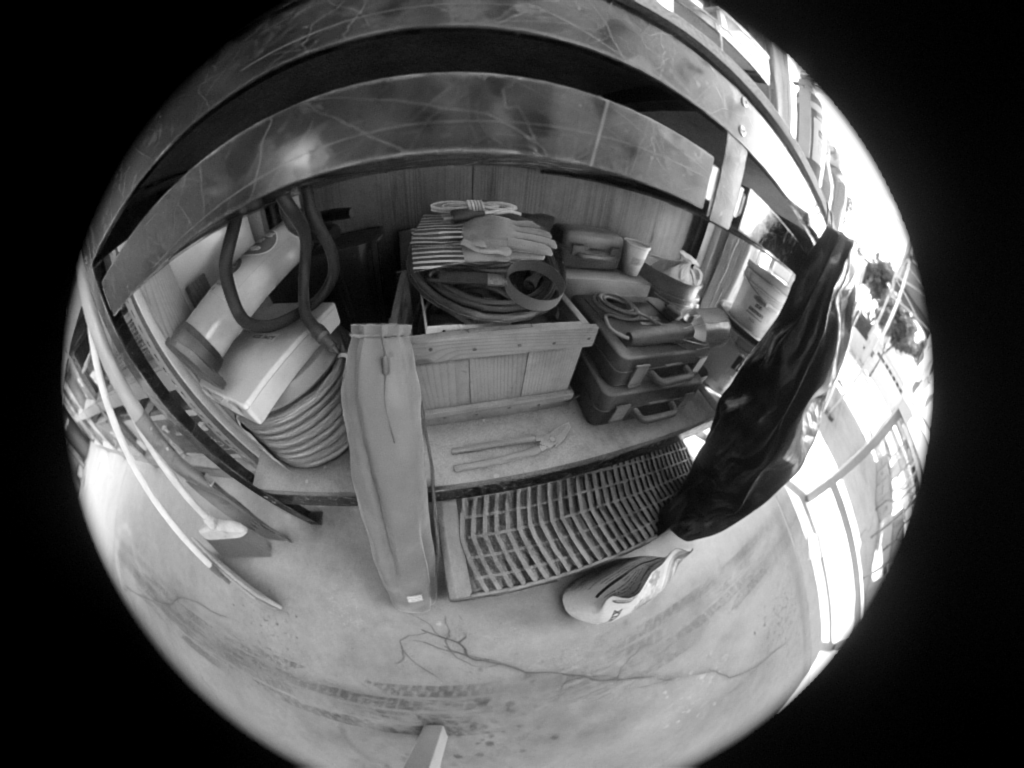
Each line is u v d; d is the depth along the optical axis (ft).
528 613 1.455
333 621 1.161
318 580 1.401
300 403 1.040
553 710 0.726
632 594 0.897
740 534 1.668
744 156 0.290
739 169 0.331
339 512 1.914
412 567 1.134
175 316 0.634
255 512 1.654
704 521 1.216
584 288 1.972
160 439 0.497
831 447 2.167
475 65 0.475
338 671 0.794
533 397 1.701
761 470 0.897
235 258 1.227
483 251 1.234
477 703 0.805
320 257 1.341
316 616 1.142
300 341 1.044
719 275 2.504
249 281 0.842
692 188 0.405
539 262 1.312
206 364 0.578
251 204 0.342
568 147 0.346
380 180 1.597
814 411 0.691
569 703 0.768
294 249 1.090
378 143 0.283
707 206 0.457
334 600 1.311
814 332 0.564
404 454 0.978
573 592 1.352
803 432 0.691
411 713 0.635
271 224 1.388
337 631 1.102
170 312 0.582
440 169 1.662
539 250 1.276
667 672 0.790
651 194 0.658
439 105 0.254
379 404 0.864
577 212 2.164
